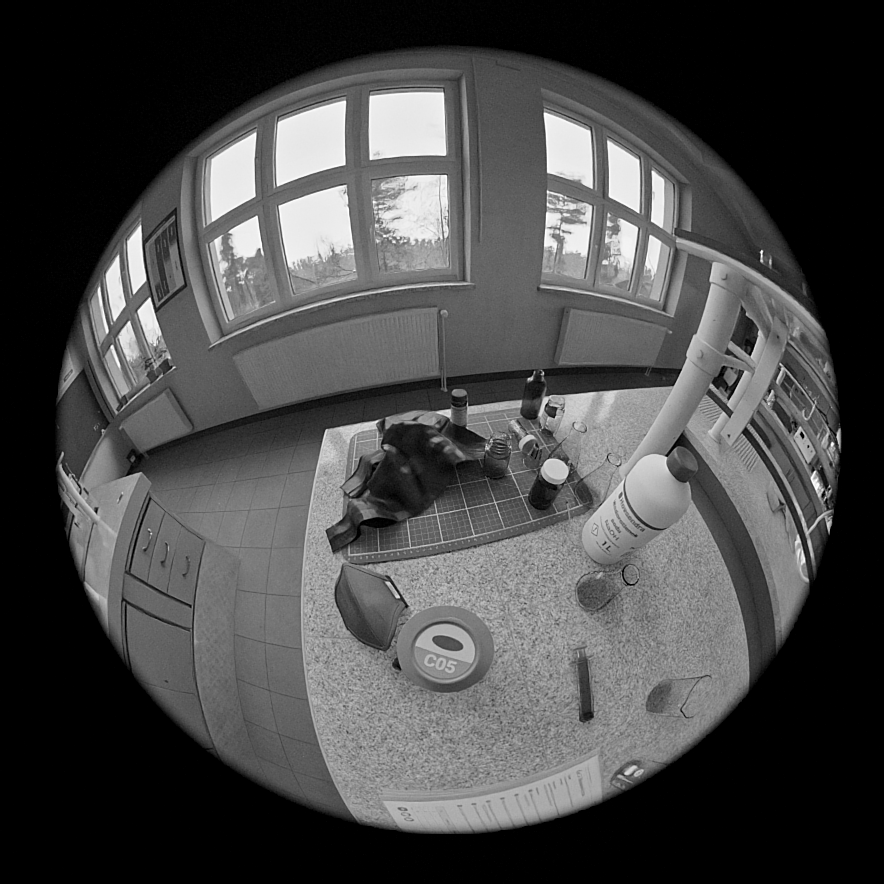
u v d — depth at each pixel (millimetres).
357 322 1526
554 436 493
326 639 224
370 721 141
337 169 812
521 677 190
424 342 1761
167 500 1201
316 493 402
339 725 126
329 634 230
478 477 421
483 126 599
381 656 216
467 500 388
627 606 232
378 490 388
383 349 1729
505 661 210
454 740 125
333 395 2039
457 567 311
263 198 764
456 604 272
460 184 1113
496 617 256
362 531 349
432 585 292
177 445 1781
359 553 322
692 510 319
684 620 176
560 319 1914
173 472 1462
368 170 900
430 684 118
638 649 176
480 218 1200
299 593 936
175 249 518
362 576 268
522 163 858
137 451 1488
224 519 1191
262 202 788
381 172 929
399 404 2054
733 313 114
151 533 385
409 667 128
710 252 102
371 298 1526
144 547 325
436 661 124
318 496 397
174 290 767
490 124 580
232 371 1548
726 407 286
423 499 379
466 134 680
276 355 1514
